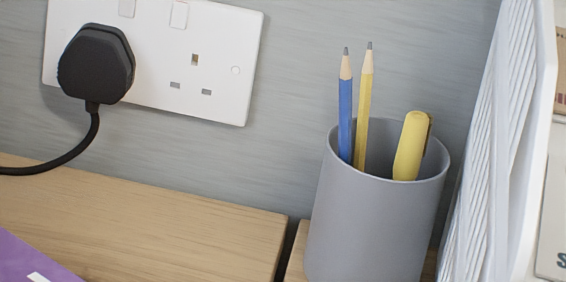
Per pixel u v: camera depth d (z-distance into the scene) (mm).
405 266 871
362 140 888
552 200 637
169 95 949
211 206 958
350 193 846
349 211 851
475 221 736
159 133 975
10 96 980
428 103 931
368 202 842
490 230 646
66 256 880
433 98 929
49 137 991
